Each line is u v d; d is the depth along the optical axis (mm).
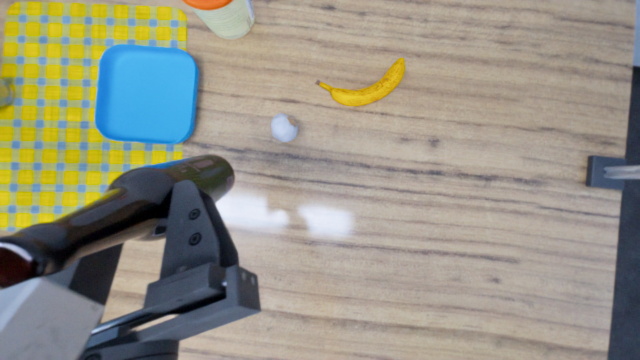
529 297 445
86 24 455
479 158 454
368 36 461
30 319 66
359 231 448
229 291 115
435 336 442
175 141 423
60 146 447
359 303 443
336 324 441
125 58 451
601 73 461
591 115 458
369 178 451
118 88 450
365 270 445
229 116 453
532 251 448
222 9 371
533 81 460
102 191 445
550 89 460
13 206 443
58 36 454
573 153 456
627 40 464
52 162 446
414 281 445
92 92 451
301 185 450
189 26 459
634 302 1342
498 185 452
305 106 455
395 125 455
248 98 455
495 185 452
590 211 452
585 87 460
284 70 457
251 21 447
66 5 456
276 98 455
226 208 447
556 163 455
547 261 448
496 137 456
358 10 462
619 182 442
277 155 451
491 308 444
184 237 141
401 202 450
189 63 452
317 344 440
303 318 441
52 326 70
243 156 451
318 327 441
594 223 451
